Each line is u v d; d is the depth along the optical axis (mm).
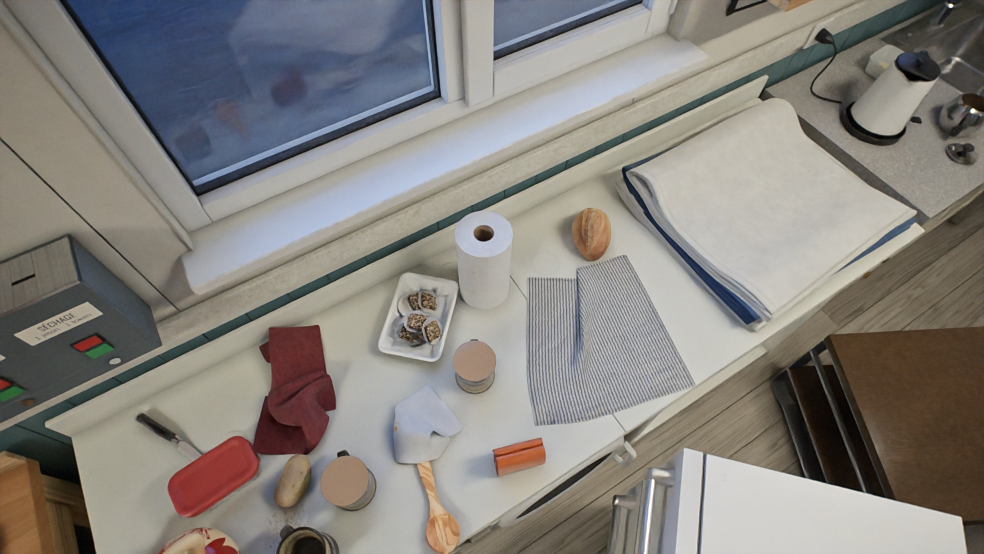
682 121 1548
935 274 2423
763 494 1154
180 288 1047
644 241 1411
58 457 1232
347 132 1067
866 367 1722
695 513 1137
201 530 954
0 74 628
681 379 1213
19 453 1149
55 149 727
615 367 1229
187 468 1052
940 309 2330
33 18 637
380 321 1293
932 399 1666
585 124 1364
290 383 1166
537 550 1854
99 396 1116
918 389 1683
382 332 1240
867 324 2294
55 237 824
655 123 1542
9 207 751
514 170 1311
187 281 1043
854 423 1911
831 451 1861
